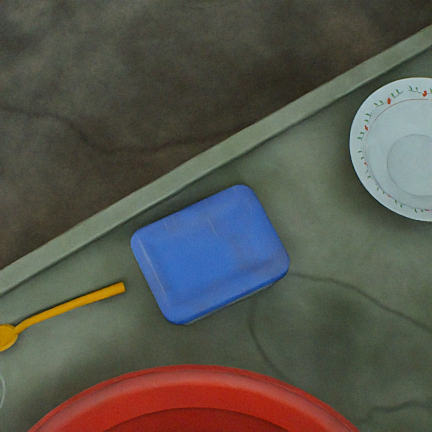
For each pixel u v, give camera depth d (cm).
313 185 96.7
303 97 98.7
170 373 76.2
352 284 92.8
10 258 179.3
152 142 186.5
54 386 90.5
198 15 196.4
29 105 190.7
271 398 75.5
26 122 189.4
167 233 87.7
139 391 76.2
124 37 195.3
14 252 179.7
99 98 190.5
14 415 89.6
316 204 95.9
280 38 193.6
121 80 191.7
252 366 90.4
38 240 180.4
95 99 190.4
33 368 91.2
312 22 194.7
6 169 185.9
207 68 191.8
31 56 194.9
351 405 88.6
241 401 77.8
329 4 196.2
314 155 97.8
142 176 184.0
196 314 85.0
